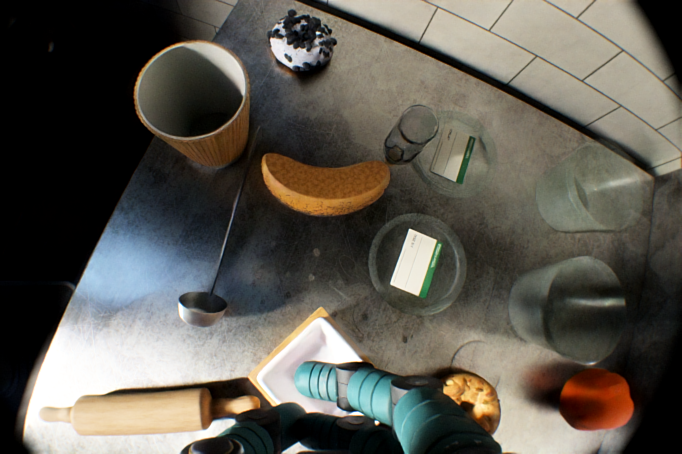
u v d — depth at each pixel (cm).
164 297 34.9
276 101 40.7
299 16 40.0
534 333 38.3
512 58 44.6
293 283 36.6
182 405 29.4
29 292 87.6
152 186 37.0
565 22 35.8
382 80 42.8
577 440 36.2
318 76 41.9
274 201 38.2
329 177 34.8
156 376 33.2
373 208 39.3
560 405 35.1
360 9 47.5
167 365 33.5
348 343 32.3
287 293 36.3
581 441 36.2
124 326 33.8
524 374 37.2
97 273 34.5
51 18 64.8
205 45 29.2
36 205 119.3
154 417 28.7
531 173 42.5
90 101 129.8
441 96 43.3
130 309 34.2
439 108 42.9
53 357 32.2
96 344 33.1
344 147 40.4
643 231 43.0
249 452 17.4
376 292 37.4
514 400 36.5
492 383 36.6
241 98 33.6
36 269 114.8
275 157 34.9
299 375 22.4
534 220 41.2
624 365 38.7
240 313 35.4
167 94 32.1
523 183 42.1
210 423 30.7
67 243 118.1
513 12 38.0
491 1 37.9
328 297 36.7
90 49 87.5
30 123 125.2
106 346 33.2
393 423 16.5
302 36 40.9
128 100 124.8
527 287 39.4
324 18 43.8
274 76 41.3
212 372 33.9
